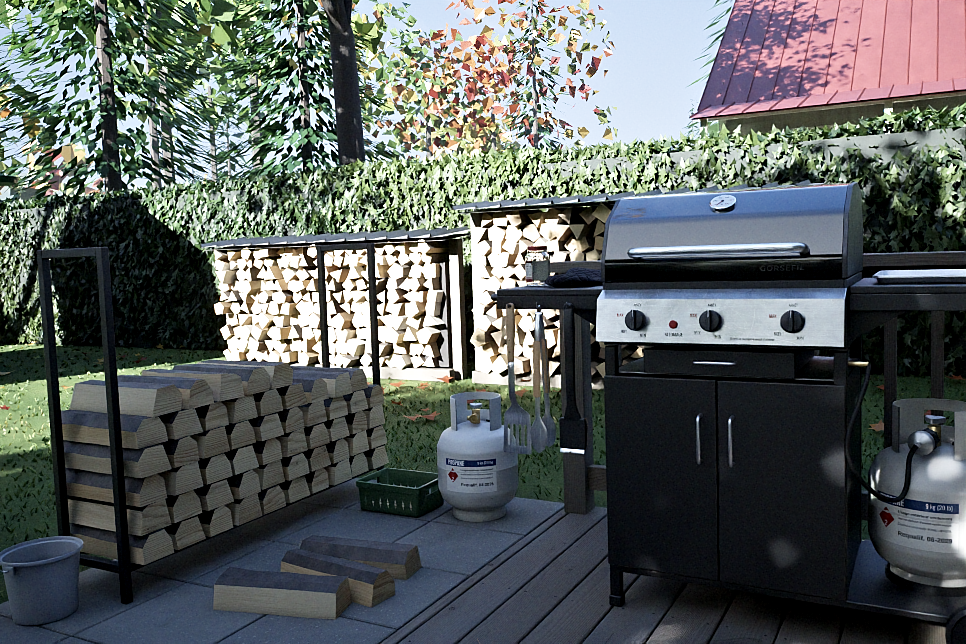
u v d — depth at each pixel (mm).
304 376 3308
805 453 2047
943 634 2107
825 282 2003
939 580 2064
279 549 2888
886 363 2639
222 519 2738
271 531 3081
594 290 2304
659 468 2226
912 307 1937
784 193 2143
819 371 2177
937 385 2577
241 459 2810
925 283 1978
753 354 2085
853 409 2197
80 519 2593
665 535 2234
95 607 2455
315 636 2219
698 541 2193
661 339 2143
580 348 3098
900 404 2204
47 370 2545
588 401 3154
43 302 2526
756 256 2072
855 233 2164
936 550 2013
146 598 2508
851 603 2043
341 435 3291
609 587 2469
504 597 2424
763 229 2083
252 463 2856
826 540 2041
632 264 2221
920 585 2077
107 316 2401
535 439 2362
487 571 2624
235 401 2795
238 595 2394
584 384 3117
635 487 2263
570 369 2313
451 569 2654
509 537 2930
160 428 2529
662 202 2287
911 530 2042
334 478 3246
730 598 2366
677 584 2474
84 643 2224
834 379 2017
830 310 1957
